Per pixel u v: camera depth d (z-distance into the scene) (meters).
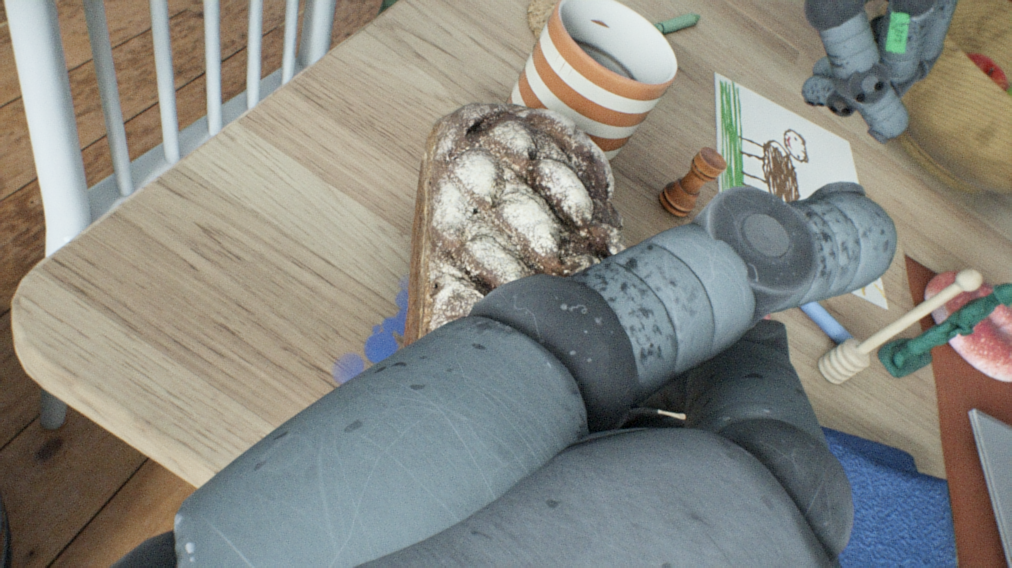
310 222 0.386
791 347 0.486
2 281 1.074
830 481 0.074
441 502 0.062
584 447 0.072
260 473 0.064
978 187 0.722
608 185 0.341
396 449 0.064
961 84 0.624
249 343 0.333
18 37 0.512
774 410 0.085
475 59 0.531
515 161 0.324
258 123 0.411
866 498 0.398
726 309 0.093
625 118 0.430
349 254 0.384
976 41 0.804
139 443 0.306
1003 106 0.607
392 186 0.425
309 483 0.061
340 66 0.467
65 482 0.957
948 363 0.548
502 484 0.065
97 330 0.308
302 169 0.405
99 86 0.611
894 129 0.312
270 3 1.676
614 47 0.473
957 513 0.456
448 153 0.330
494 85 0.522
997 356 0.543
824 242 0.103
